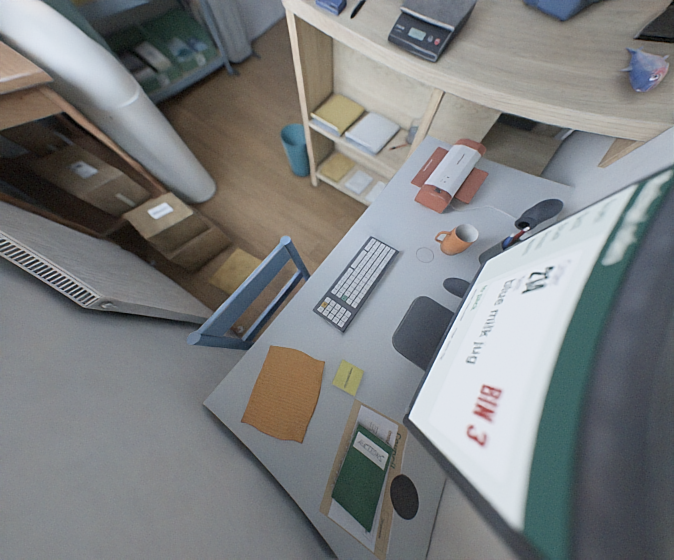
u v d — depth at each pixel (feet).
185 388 1.917
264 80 7.305
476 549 1.303
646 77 2.246
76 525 0.977
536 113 2.426
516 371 0.865
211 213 5.389
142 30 6.255
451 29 2.563
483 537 1.296
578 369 0.703
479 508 0.732
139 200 4.326
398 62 2.733
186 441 1.483
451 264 2.286
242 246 5.062
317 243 5.140
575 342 0.758
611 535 0.534
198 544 1.123
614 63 2.502
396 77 3.745
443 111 3.691
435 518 1.590
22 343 1.531
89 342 1.797
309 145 4.717
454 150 2.619
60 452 1.124
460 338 1.368
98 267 2.619
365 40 2.794
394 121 4.240
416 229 2.448
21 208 3.422
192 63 6.534
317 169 5.424
